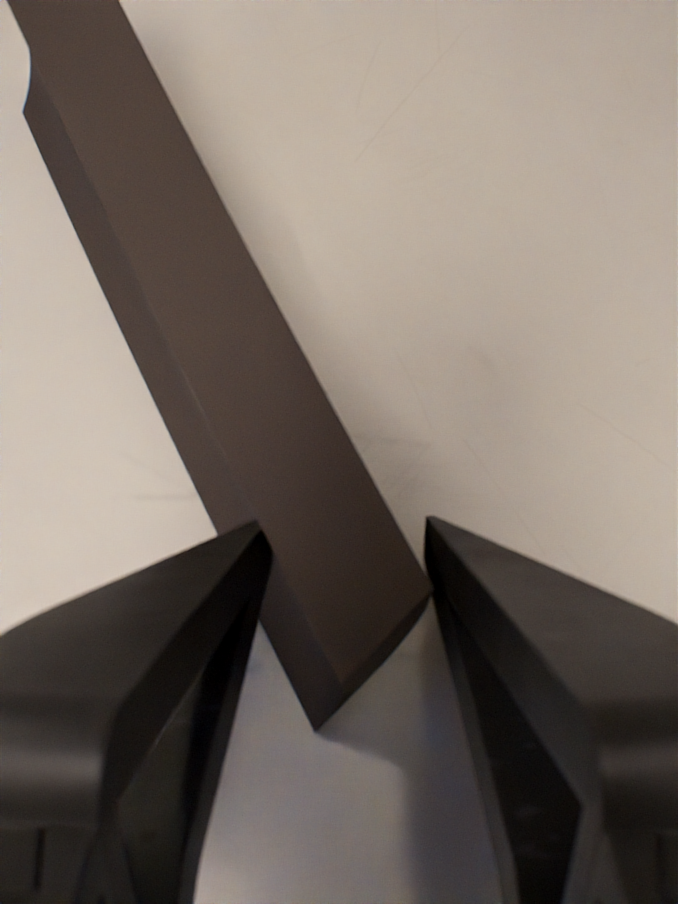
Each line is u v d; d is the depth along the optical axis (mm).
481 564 113
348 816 157
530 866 96
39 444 178
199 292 137
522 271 188
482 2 209
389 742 161
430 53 205
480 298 187
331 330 185
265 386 132
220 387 132
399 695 163
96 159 144
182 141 145
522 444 177
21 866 66
